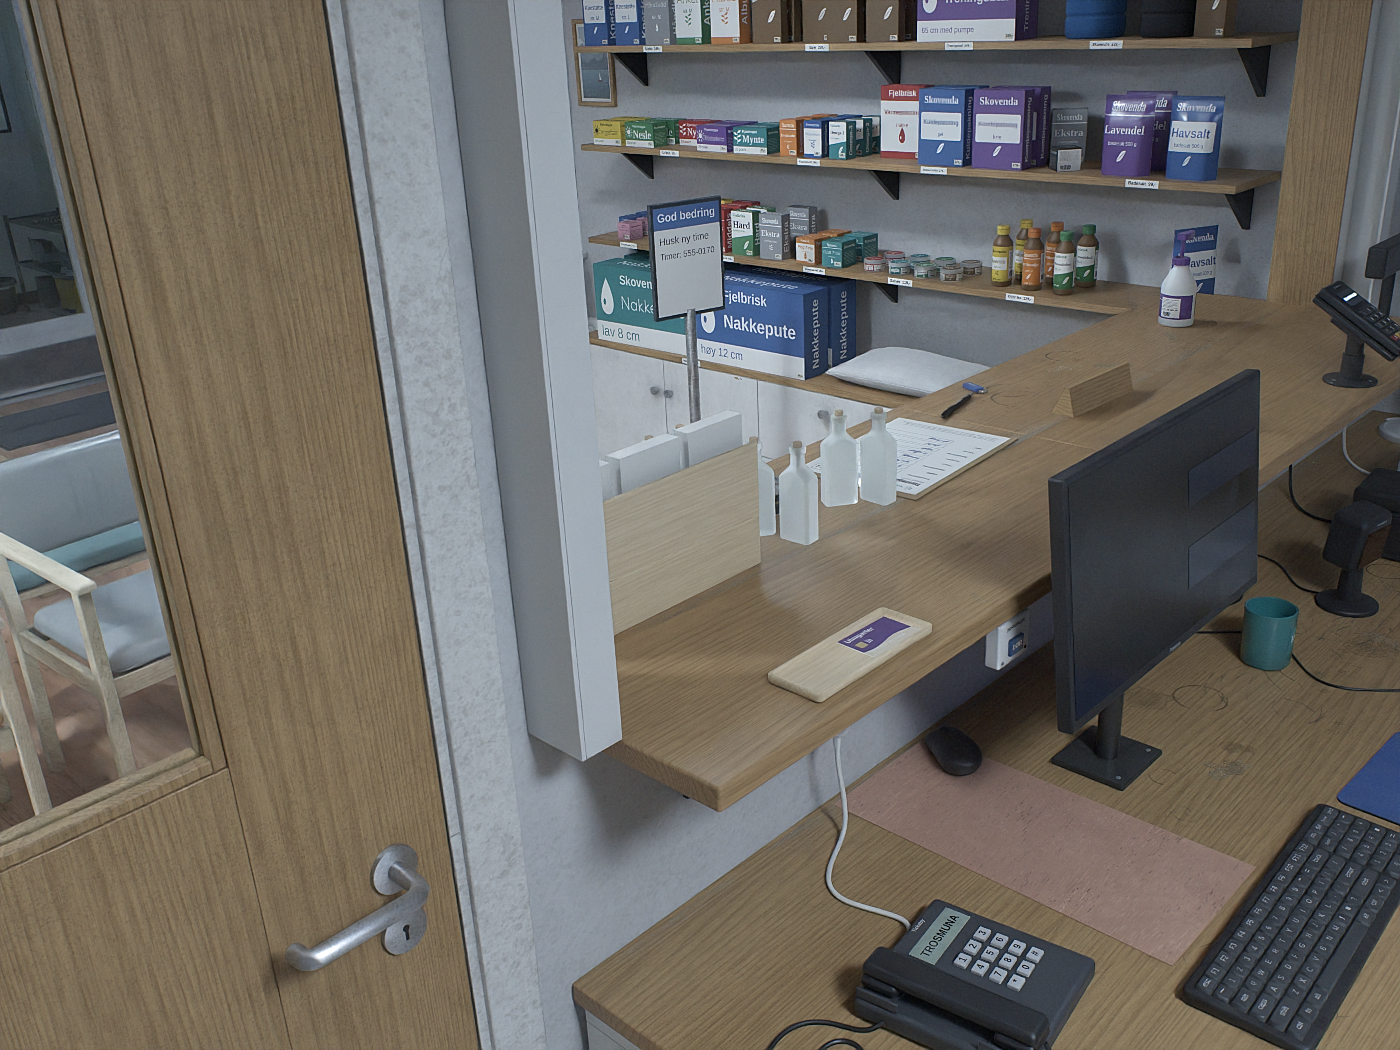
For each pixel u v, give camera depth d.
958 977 1.412
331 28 0.991
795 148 3.872
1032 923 1.530
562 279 1.110
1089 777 1.794
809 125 3.809
